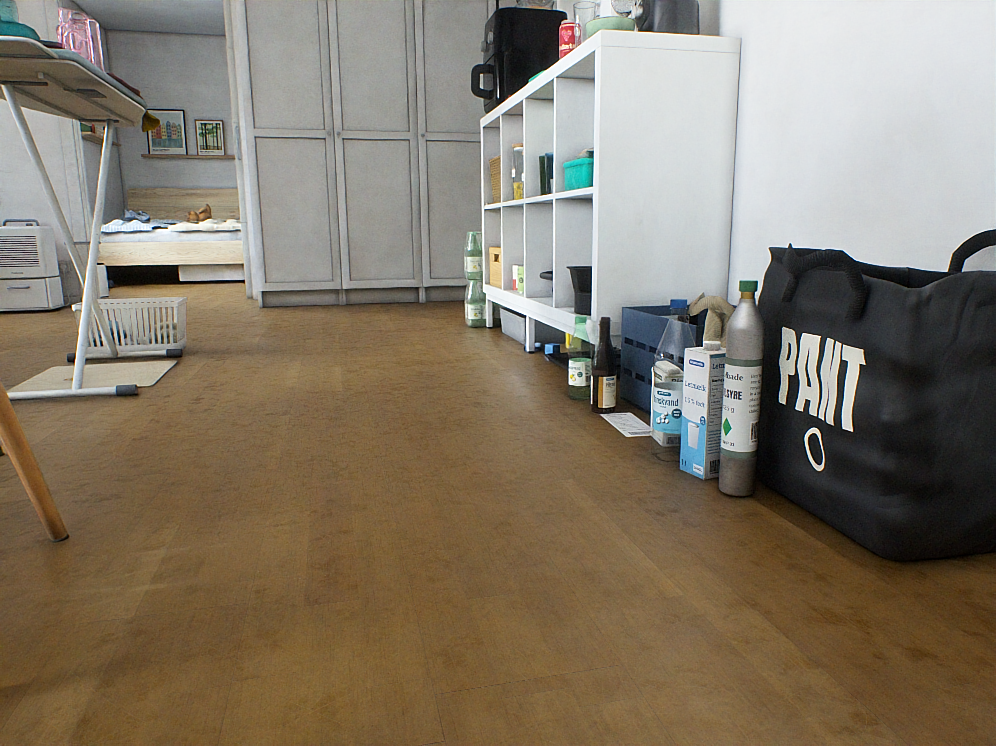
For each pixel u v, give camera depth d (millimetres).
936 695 692
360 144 4246
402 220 4386
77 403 1919
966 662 744
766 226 1781
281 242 4244
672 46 1801
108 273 7164
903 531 940
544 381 2142
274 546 1034
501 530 1082
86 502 1211
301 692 706
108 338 2489
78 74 1786
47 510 1040
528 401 1894
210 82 7869
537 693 701
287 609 861
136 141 7807
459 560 985
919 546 956
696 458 1301
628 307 1868
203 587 916
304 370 2347
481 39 4295
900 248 1366
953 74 1231
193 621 836
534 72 2814
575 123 2156
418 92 4256
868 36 1416
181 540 1057
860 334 982
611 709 676
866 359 973
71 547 1037
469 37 4277
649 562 974
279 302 4367
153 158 7877
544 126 2487
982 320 960
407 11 4157
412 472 1346
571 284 2250
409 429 1637
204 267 6354
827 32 1530
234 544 1042
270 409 1834
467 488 1259
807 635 796
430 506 1179
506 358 2532
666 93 1821
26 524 1121
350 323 3537
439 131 4339
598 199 1832
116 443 1550
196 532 1085
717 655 760
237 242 6313
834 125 1524
